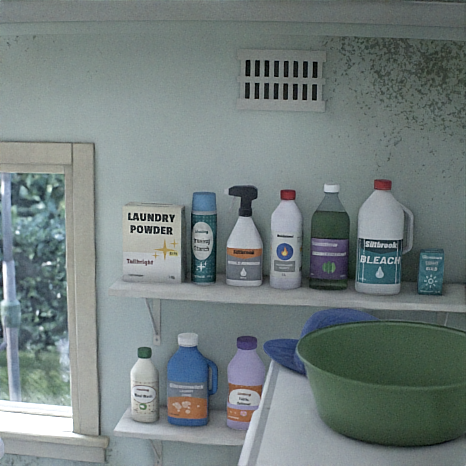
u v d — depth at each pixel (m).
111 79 2.383
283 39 2.304
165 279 2.325
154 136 2.399
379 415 1.313
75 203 2.449
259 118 2.354
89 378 2.548
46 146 2.427
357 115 2.319
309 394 1.554
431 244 2.361
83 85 2.396
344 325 1.580
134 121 2.398
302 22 2.289
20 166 2.465
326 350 1.543
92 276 2.484
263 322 2.464
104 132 2.415
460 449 1.326
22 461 2.652
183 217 2.316
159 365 2.528
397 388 1.273
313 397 1.540
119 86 2.384
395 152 2.325
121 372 2.548
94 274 2.484
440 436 1.333
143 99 2.383
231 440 2.331
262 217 2.406
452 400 1.301
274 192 2.388
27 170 2.464
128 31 2.352
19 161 2.446
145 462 2.597
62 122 2.424
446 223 2.345
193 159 2.398
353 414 1.338
